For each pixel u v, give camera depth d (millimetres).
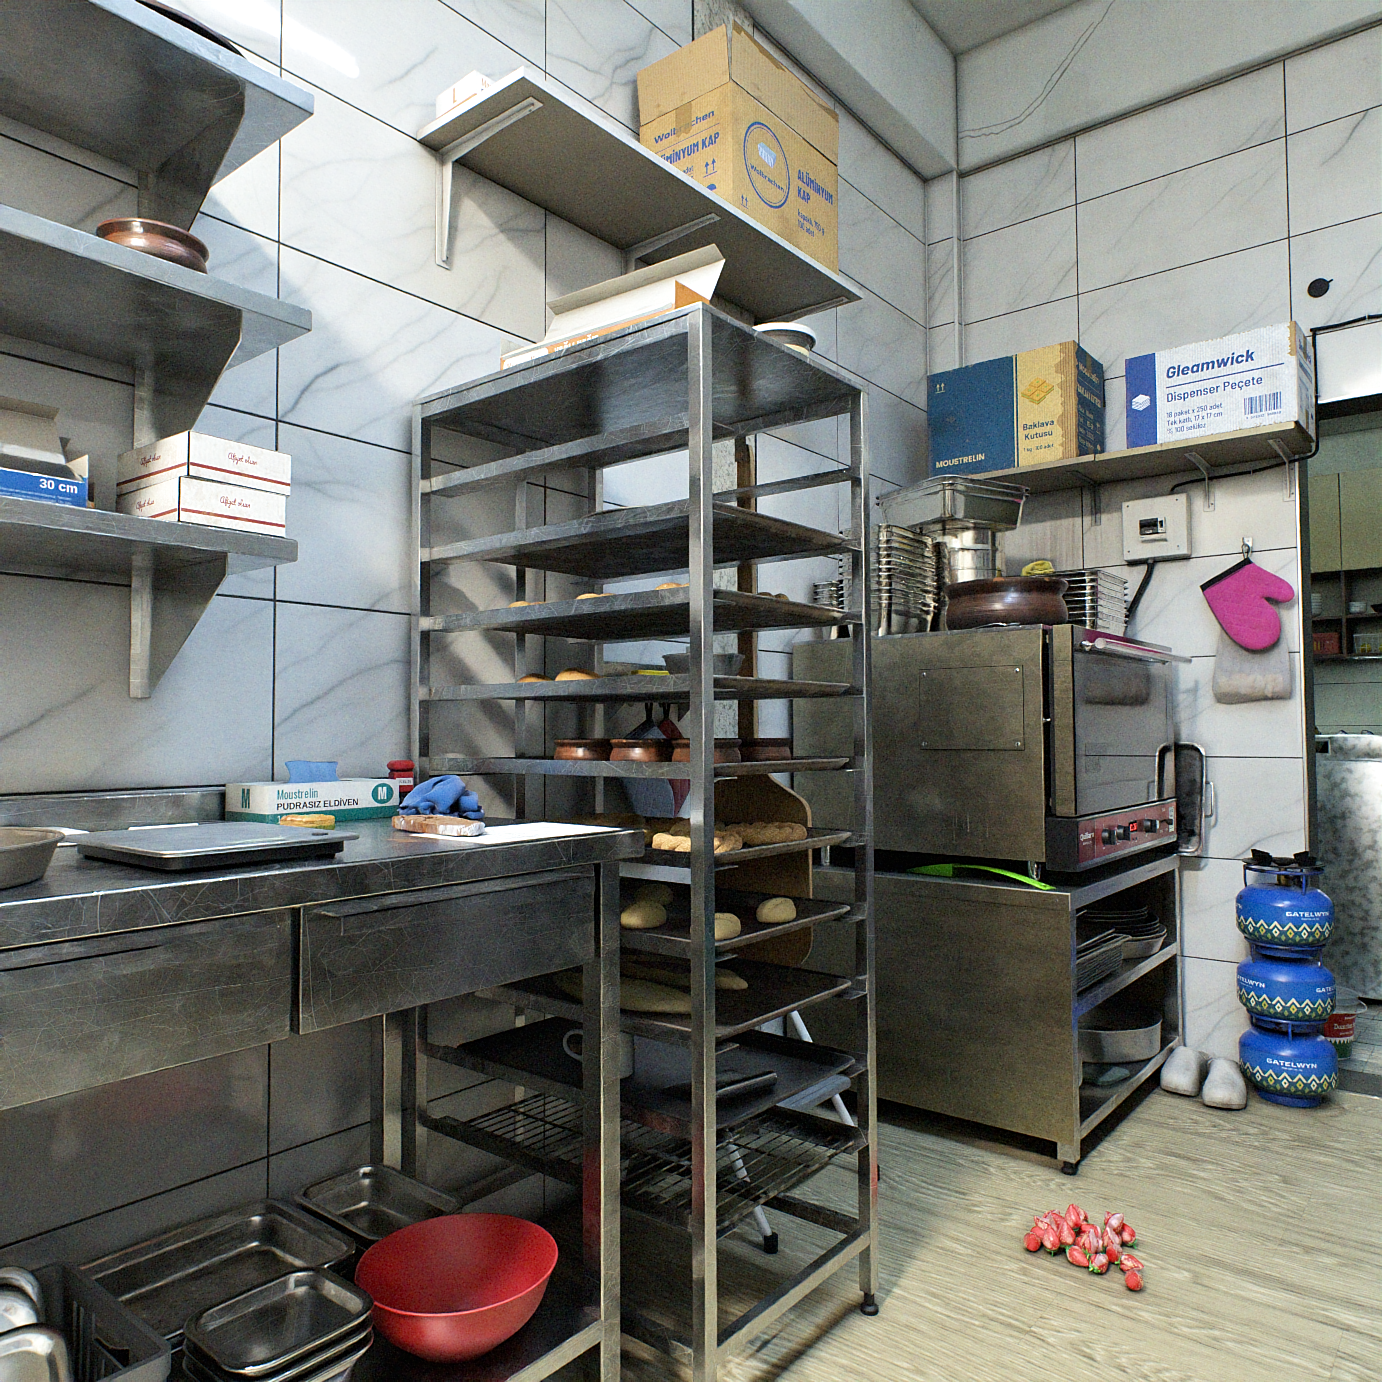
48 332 1378
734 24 2219
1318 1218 2074
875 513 3268
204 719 1581
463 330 1995
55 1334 1162
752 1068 1745
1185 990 3057
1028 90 3391
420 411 1857
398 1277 1399
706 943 1412
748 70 2262
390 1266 1396
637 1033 1514
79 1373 1209
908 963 2533
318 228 1757
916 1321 1718
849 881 2642
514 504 2086
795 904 1825
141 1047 936
